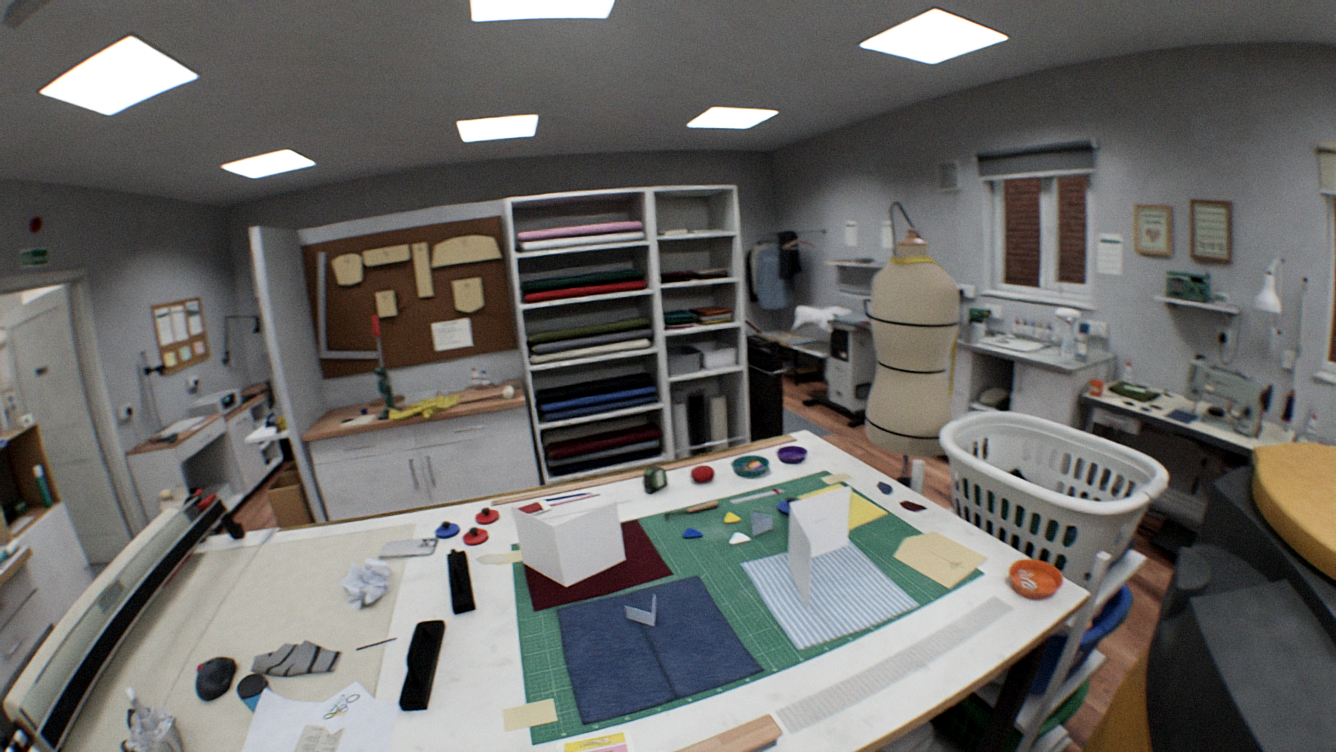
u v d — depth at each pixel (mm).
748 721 646
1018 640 694
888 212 4201
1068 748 1112
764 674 732
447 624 880
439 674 748
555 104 3294
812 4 1940
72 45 626
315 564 1058
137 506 2274
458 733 627
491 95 2877
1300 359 1243
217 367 3755
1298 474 392
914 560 966
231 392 3365
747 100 3600
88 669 402
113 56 870
